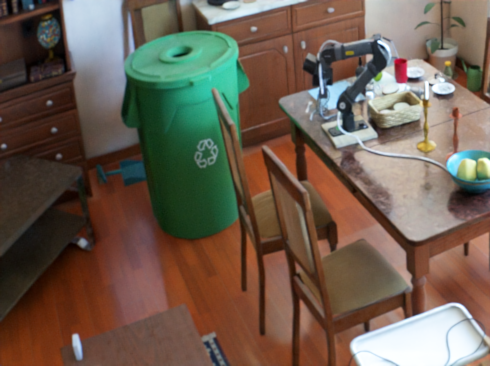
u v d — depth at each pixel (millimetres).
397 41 6072
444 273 3989
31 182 3708
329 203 4545
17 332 3338
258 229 3349
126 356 2645
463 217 2952
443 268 4026
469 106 3787
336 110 3734
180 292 3762
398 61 4020
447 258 4102
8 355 3182
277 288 3839
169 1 4846
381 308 3074
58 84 4158
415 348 2375
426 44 6026
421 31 6184
